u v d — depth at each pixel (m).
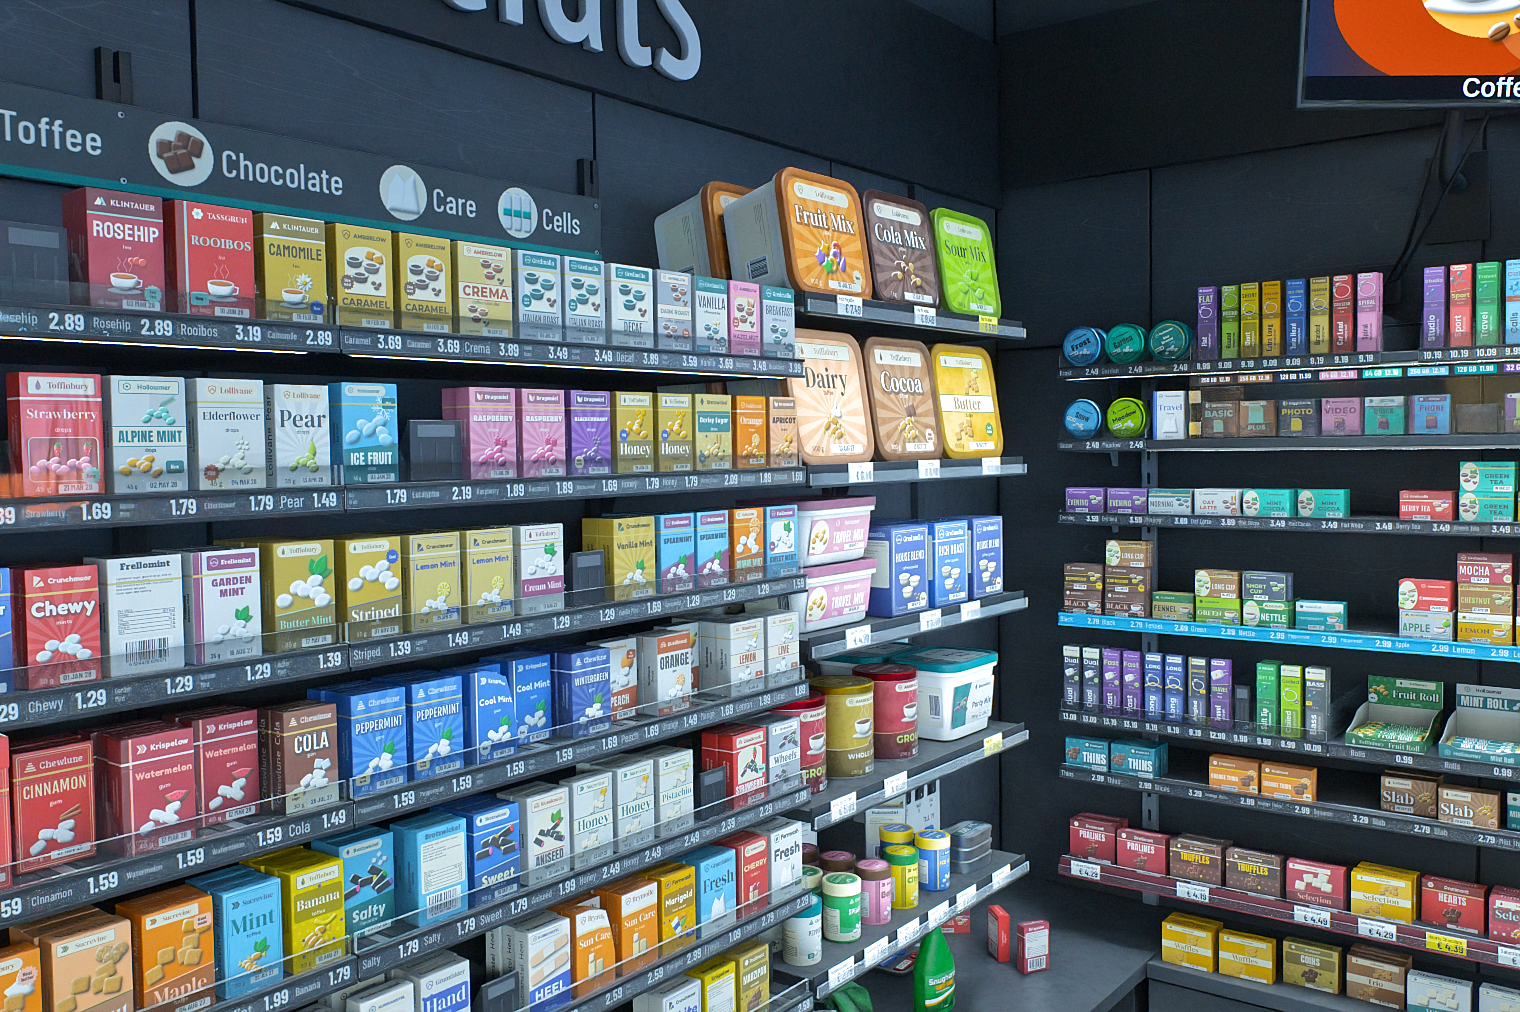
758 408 1.540
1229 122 2.477
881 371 1.824
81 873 0.910
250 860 1.090
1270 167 2.453
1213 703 2.268
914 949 2.423
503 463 1.226
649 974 1.389
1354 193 2.363
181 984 0.980
